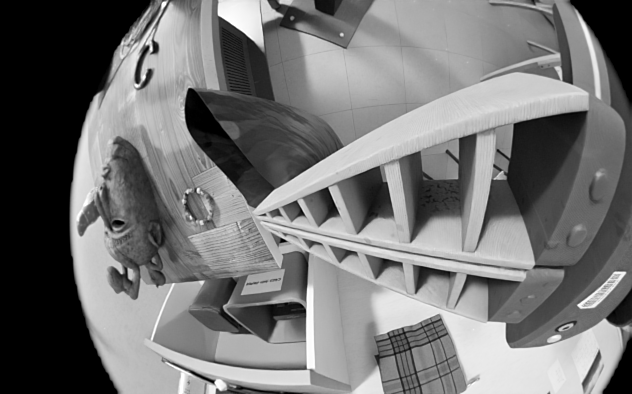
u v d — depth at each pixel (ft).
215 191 0.632
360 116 2.646
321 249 0.206
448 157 3.339
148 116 0.308
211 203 0.644
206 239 0.751
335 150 0.765
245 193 0.258
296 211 0.186
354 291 2.811
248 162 0.338
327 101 2.414
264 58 1.342
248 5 0.828
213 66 0.397
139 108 0.248
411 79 2.387
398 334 1.934
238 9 0.811
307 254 2.092
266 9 1.272
